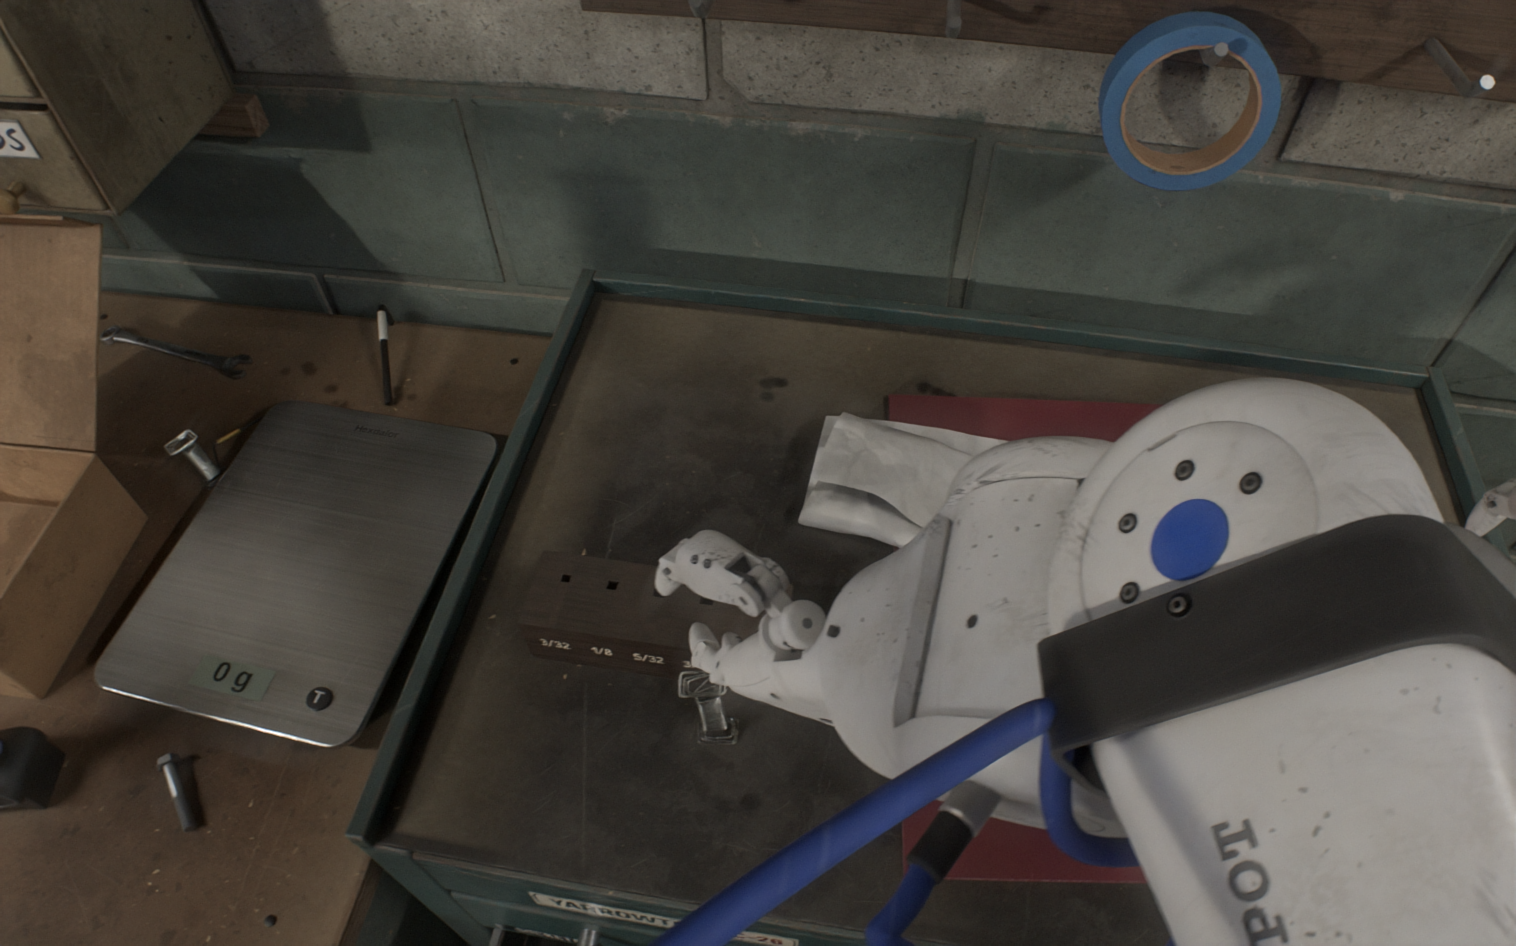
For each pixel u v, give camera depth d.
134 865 0.605
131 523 0.759
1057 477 0.257
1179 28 0.529
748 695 0.395
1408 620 0.152
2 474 0.750
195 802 0.632
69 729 0.663
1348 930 0.146
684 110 0.718
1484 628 0.151
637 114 0.723
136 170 0.656
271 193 0.837
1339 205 0.682
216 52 0.717
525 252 0.847
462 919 0.616
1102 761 0.194
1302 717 0.161
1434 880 0.142
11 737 0.614
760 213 0.777
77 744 0.656
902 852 0.503
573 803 0.518
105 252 0.936
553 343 0.720
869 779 0.528
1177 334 0.729
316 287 0.924
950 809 0.229
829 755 0.536
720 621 0.541
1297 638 0.163
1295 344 0.788
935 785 0.172
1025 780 0.225
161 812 0.627
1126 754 0.186
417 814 0.513
